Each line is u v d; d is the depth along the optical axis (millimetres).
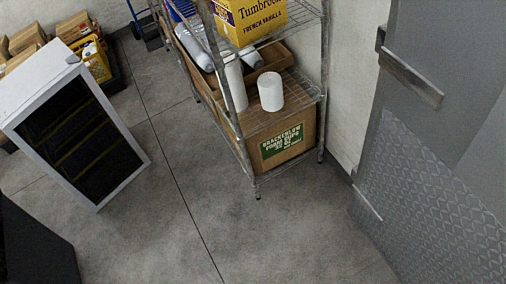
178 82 2384
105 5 2652
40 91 1196
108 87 2345
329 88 1364
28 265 1110
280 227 1587
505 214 588
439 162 751
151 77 2477
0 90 1284
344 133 1437
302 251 1493
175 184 1831
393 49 729
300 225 1578
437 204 832
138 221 1711
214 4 920
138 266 1546
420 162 831
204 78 1503
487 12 441
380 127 947
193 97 2256
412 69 691
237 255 1526
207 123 2084
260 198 1698
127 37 2944
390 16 678
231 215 1665
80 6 2526
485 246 687
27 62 1387
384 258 1383
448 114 654
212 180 1814
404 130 838
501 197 585
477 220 687
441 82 631
